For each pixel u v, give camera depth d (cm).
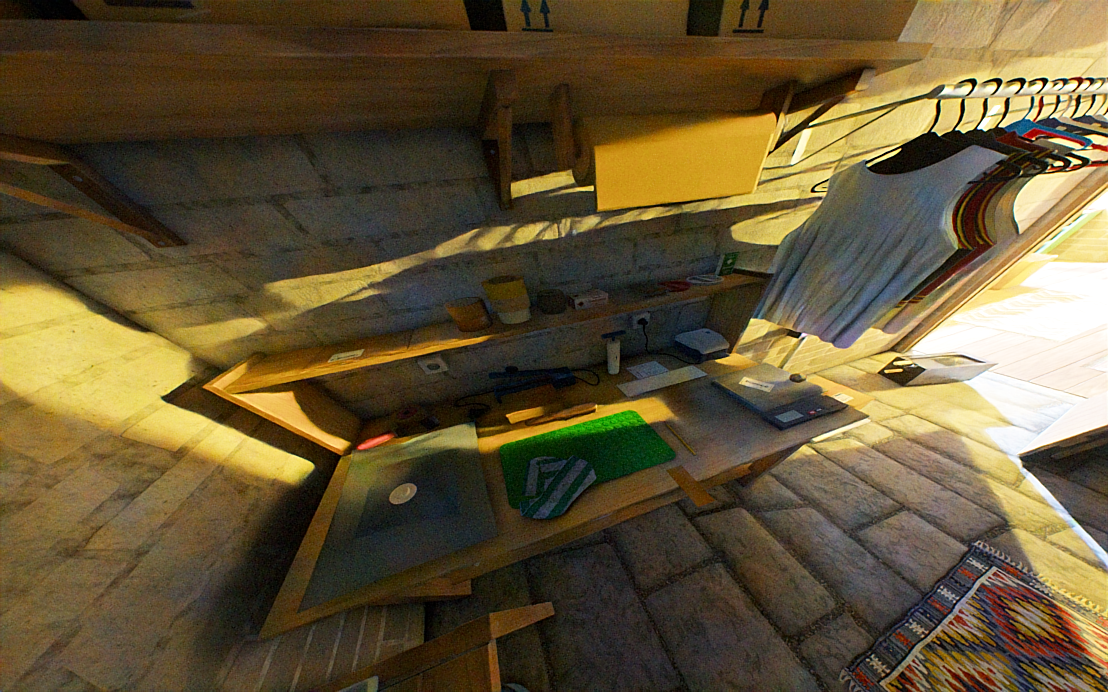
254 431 71.1
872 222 70.4
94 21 22.3
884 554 105.0
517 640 94.1
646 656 87.8
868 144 81.1
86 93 28.4
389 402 95.2
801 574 102.3
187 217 48.7
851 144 79.3
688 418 83.1
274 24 25.4
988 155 52.8
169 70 26.3
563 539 105.9
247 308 61.8
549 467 69.0
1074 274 323.9
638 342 114.6
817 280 86.7
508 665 89.1
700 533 118.3
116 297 53.4
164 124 37.2
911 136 83.7
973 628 85.7
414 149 51.5
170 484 51.6
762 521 120.1
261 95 32.6
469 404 100.2
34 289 46.0
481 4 33.1
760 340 146.6
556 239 72.5
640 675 84.5
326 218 54.7
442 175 55.5
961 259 65.7
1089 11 73.0
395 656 48.8
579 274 82.2
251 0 24.2
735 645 88.0
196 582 49.6
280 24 25.4
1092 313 242.5
